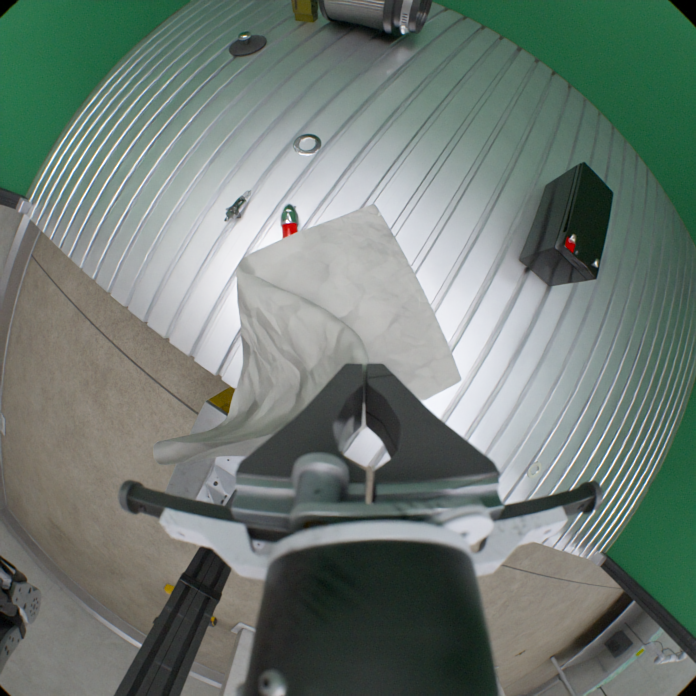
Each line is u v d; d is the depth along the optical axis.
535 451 0.354
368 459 0.349
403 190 0.321
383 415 0.129
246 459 0.090
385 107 0.308
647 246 0.328
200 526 0.072
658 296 0.337
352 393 0.129
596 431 0.355
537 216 0.316
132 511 0.077
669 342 0.345
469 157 0.316
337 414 0.114
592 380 0.347
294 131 0.311
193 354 0.347
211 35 0.281
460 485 0.080
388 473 0.086
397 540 0.050
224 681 0.755
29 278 0.980
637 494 0.376
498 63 0.295
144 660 0.129
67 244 0.315
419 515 0.061
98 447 1.069
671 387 0.355
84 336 1.020
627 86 0.190
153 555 1.130
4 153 0.181
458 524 0.056
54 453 1.073
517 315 0.336
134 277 0.324
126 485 0.079
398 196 0.322
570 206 0.240
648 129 0.231
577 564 1.198
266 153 0.313
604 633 1.124
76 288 0.998
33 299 0.992
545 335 0.339
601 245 0.237
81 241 0.316
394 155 0.316
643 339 0.344
